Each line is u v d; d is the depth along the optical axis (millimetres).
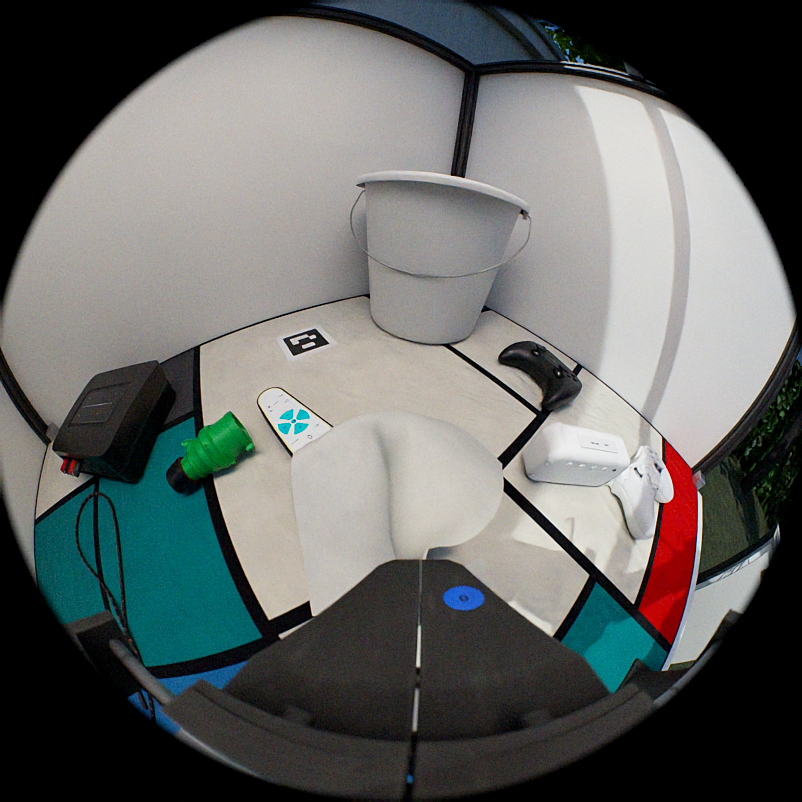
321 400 297
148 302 243
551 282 430
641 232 211
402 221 261
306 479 188
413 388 330
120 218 114
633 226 218
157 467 187
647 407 335
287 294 440
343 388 317
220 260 303
